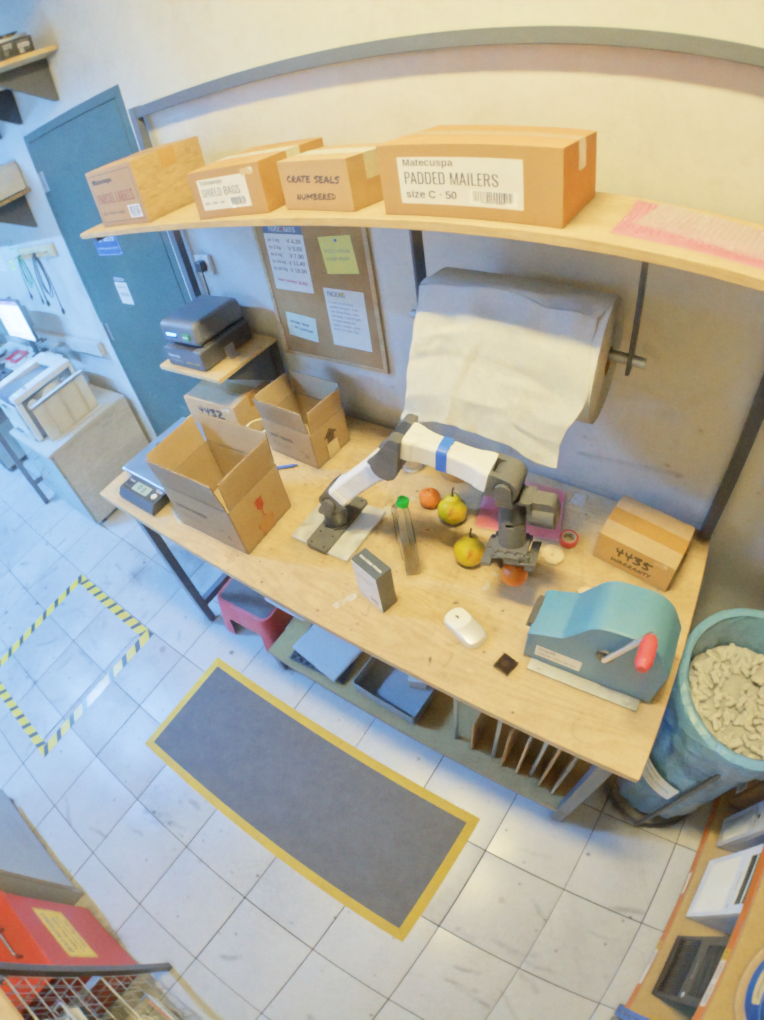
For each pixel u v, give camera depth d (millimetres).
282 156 891
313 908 1433
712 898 1036
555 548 1219
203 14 898
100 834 1661
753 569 1169
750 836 1067
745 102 540
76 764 1878
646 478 1214
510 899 1366
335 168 774
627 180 770
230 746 1878
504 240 1009
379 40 768
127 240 1735
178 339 1536
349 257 1263
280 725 1916
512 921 1314
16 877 1207
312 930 1380
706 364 922
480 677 1042
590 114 717
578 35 592
